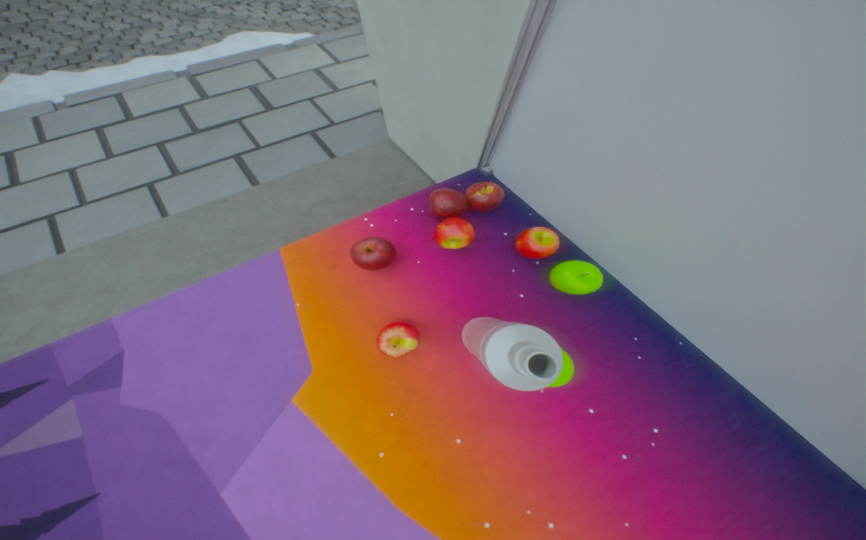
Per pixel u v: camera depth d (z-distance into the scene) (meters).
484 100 0.746
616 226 0.357
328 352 0.377
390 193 1.514
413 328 0.348
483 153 0.472
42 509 0.301
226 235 1.381
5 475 0.313
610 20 0.215
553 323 0.400
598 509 0.310
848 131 0.160
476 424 0.343
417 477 0.319
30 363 0.364
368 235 0.458
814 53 0.152
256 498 0.308
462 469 0.323
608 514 0.308
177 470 0.318
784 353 0.288
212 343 0.379
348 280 0.423
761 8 0.156
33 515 0.298
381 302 0.409
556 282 0.382
